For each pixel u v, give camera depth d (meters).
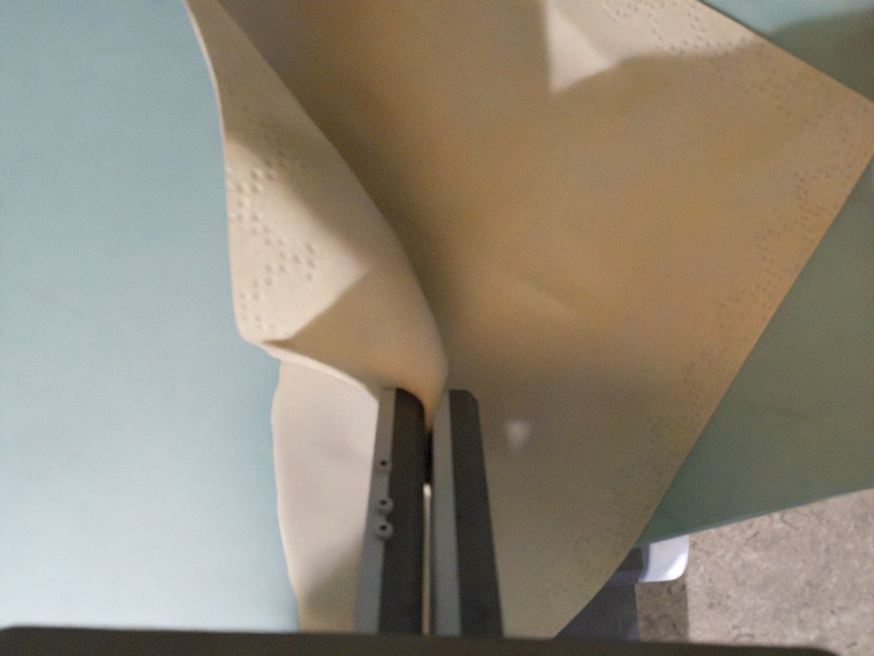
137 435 0.165
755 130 0.159
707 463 0.165
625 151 0.156
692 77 0.158
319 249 0.106
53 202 0.162
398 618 0.085
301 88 0.157
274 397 0.152
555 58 0.154
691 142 0.159
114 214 0.162
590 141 0.155
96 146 0.161
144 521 0.167
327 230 0.106
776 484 0.166
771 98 0.158
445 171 0.155
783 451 0.165
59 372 0.164
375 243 0.113
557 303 0.156
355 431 0.150
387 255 0.115
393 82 0.153
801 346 0.164
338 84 0.155
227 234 0.162
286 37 0.153
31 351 0.164
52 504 0.166
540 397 0.158
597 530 0.165
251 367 0.164
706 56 0.158
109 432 0.165
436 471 0.110
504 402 0.157
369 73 0.153
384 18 0.149
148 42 0.159
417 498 0.105
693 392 0.163
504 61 0.152
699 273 0.160
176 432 0.165
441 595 0.088
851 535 0.983
